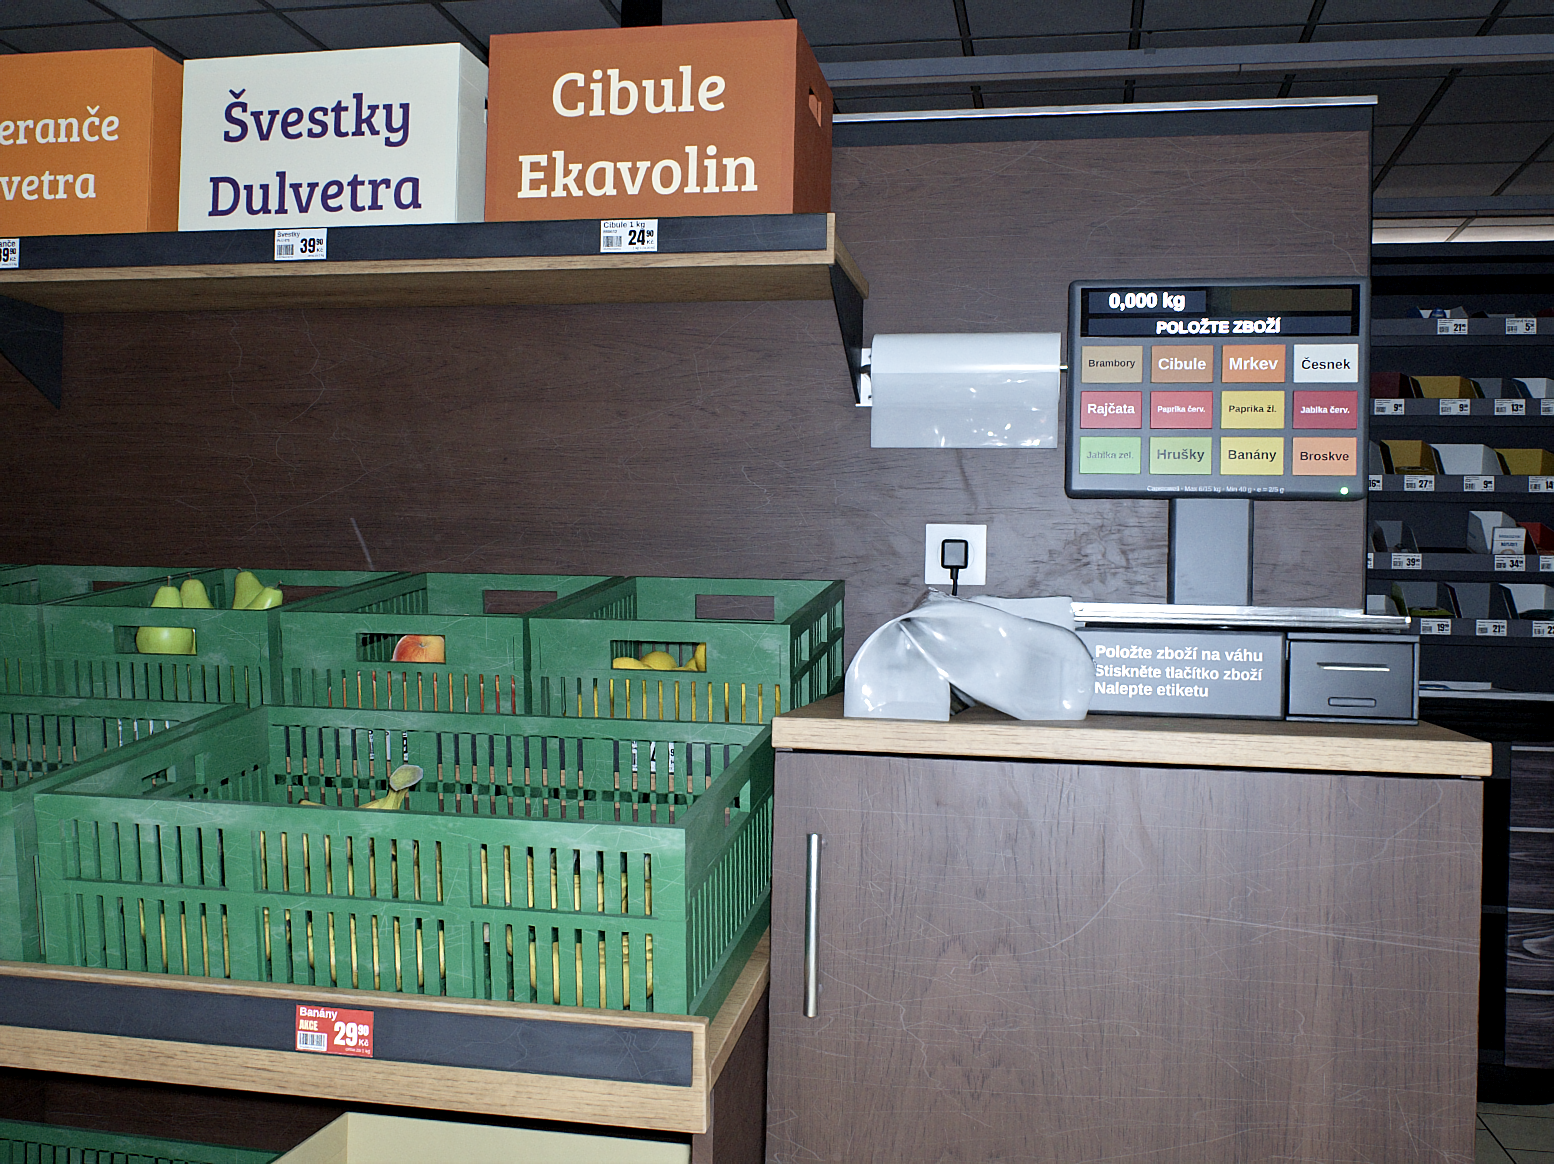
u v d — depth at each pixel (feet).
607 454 7.120
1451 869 4.477
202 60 6.554
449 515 7.263
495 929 4.239
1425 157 22.392
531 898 4.728
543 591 7.167
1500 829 10.444
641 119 6.128
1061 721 4.931
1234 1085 4.582
